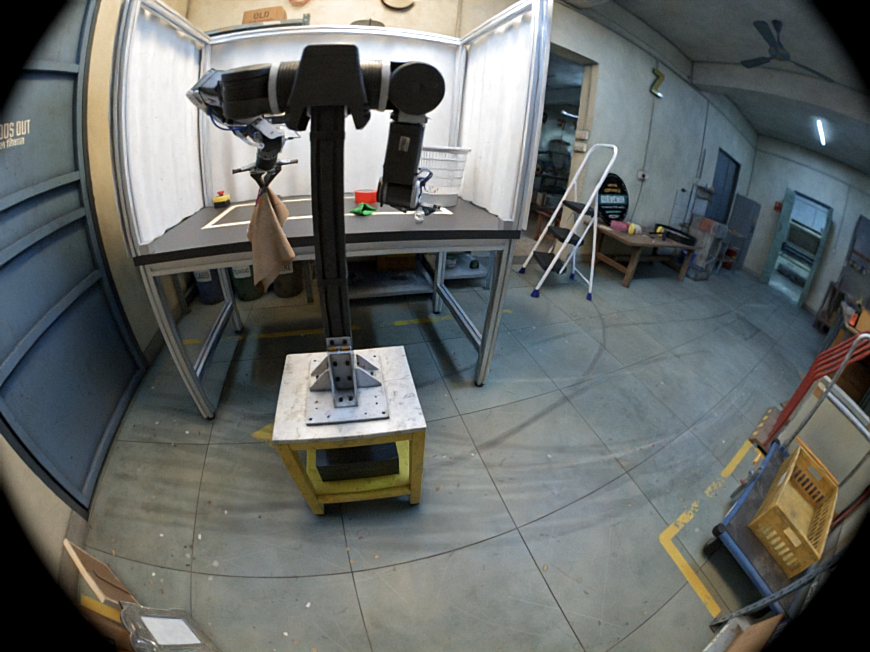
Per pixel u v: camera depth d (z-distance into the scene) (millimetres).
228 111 376
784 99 1386
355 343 1675
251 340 1578
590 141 2553
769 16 676
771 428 1003
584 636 453
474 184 1440
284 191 1424
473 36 1109
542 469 1046
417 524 832
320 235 550
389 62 415
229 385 1249
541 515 868
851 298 1211
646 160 2871
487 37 1083
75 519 332
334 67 382
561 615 534
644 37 2058
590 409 1337
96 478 556
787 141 2780
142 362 1147
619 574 624
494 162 1244
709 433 1124
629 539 736
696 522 722
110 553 359
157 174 784
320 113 441
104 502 507
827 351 795
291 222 975
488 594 621
